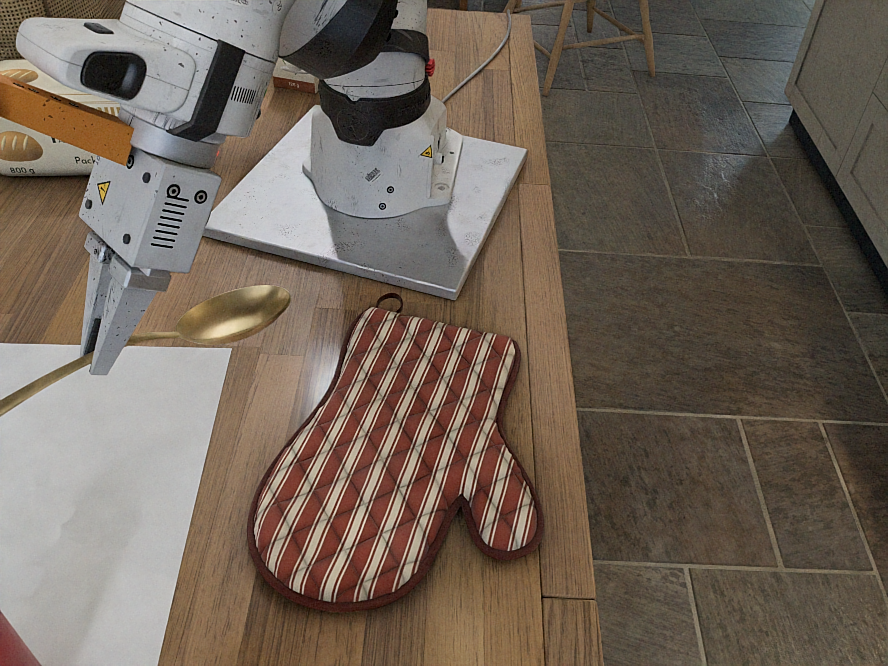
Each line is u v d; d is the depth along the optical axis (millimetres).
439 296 828
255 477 656
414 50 783
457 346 743
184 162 446
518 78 1202
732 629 1536
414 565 583
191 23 406
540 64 3301
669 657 1491
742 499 1761
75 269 835
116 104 889
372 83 802
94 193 476
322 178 910
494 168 987
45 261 843
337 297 822
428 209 917
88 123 415
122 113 441
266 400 717
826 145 2605
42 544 600
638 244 2427
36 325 772
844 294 2302
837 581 1621
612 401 1957
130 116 436
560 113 3002
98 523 616
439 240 875
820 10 2685
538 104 1144
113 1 1112
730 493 1772
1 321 774
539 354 776
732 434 1897
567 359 772
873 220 2290
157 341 764
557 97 3095
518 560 612
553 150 2803
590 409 1939
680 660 1487
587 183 2660
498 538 599
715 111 3081
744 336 2150
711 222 2531
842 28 2538
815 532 1705
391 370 713
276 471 631
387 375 708
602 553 1648
